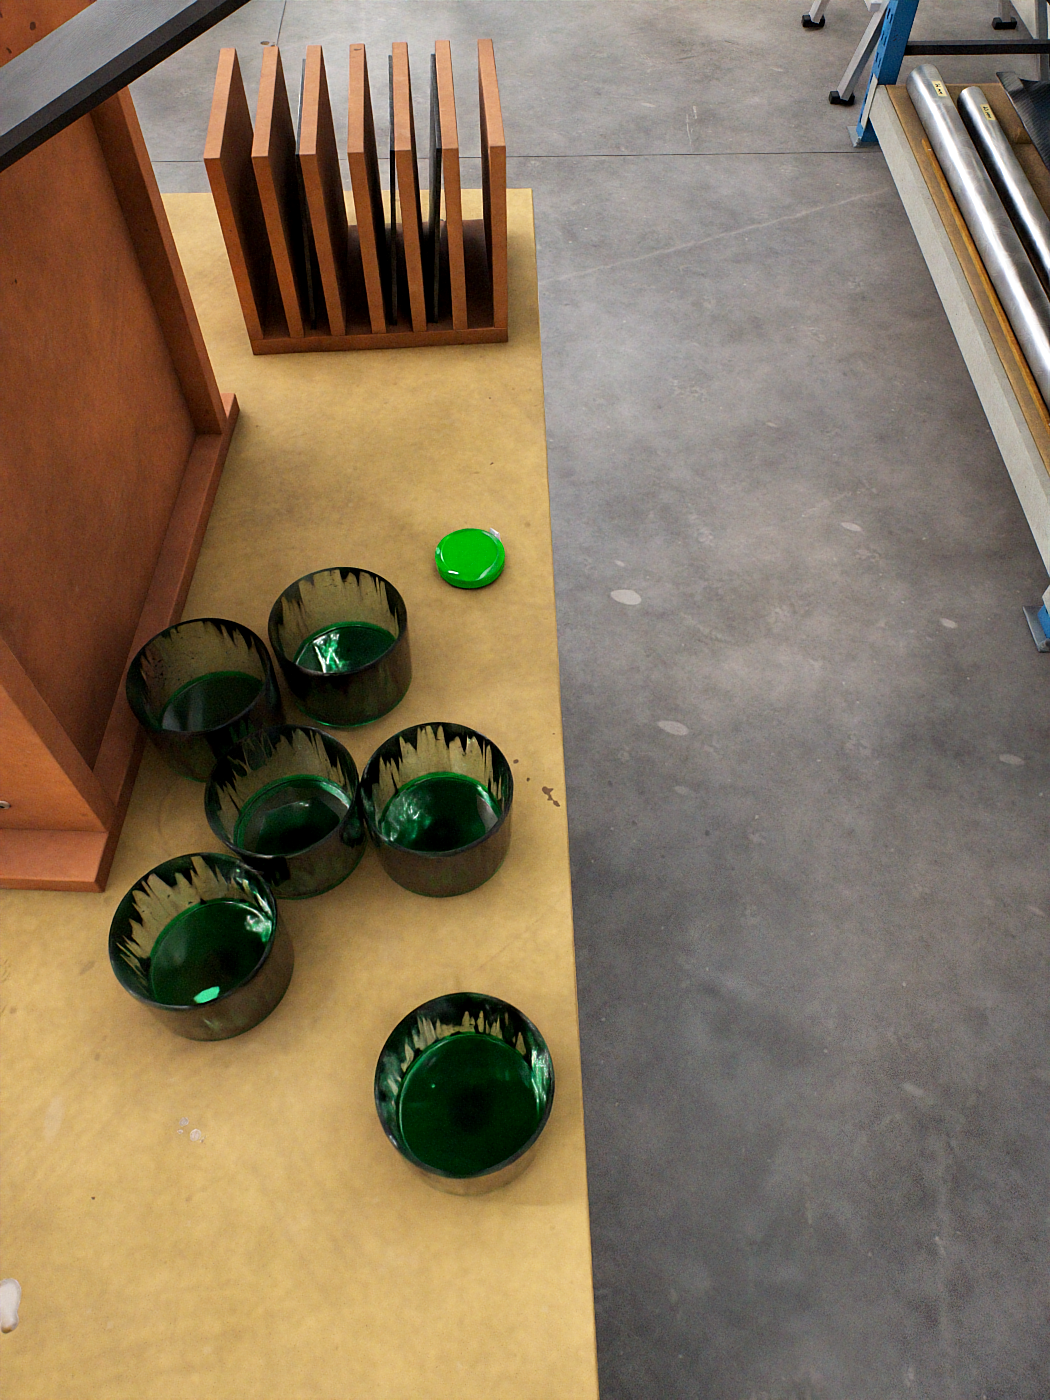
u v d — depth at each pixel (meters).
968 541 2.009
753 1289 1.320
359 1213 0.531
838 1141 1.416
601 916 1.592
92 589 0.641
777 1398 1.257
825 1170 1.396
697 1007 1.516
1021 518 2.042
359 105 0.795
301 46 3.065
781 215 2.600
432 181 0.855
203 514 0.778
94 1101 0.561
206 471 0.795
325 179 0.810
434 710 0.698
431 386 0.875
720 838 1.664
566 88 2.935
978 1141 1.417
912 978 1.540
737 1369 1.274
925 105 2.492
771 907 1.600
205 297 0.940
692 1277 1.327
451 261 0.838
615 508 2.056
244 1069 0.570
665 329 2.357
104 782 0.647
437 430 0.846
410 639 0.730
